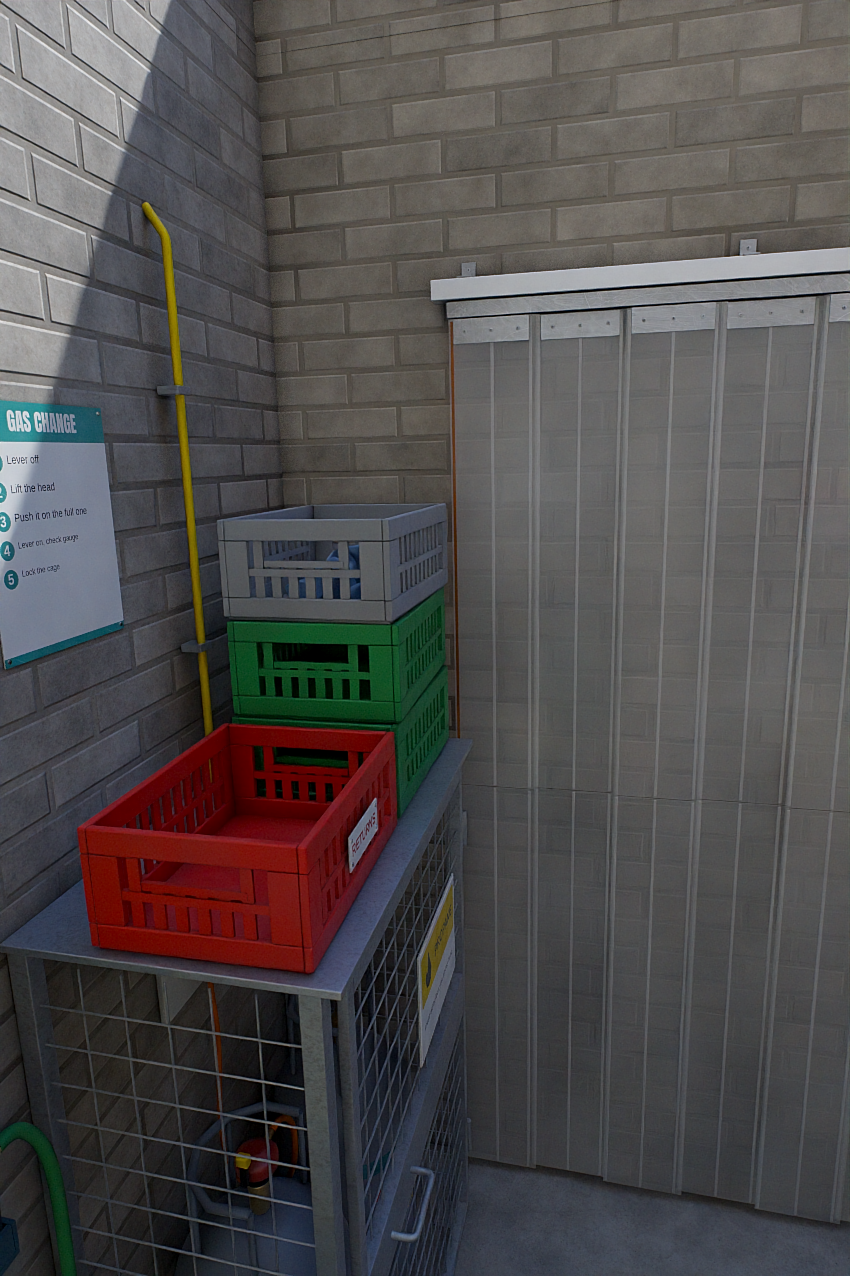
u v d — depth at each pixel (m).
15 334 1.043
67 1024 1.179
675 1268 1.835
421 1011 1.422
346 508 1.671
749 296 1.523
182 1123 1.508
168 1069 1.455
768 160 1.511
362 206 1.701
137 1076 1.359
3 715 1.040
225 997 1.664
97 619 1.217
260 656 1.468
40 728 1.108
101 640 1.233
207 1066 1.597
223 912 0.965
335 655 1.741
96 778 1.230
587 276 1.572
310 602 1.313
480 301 1.639
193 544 1.416
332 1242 1.024
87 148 1.171
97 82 1.189
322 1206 1.015
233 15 1.585
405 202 1.679
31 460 1.072
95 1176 1.254
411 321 1.728
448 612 1.849
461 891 1.753
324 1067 0.968
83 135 1.162
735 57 1.488
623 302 1.576
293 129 1.700
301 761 1.378
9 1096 1.068
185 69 1.422
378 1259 1.177
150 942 0.994
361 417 1.799
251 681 1.364
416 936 2.055
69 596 1.154
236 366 1.638
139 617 1.330
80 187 1.159
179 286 1.422
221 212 1.561
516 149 1.608
